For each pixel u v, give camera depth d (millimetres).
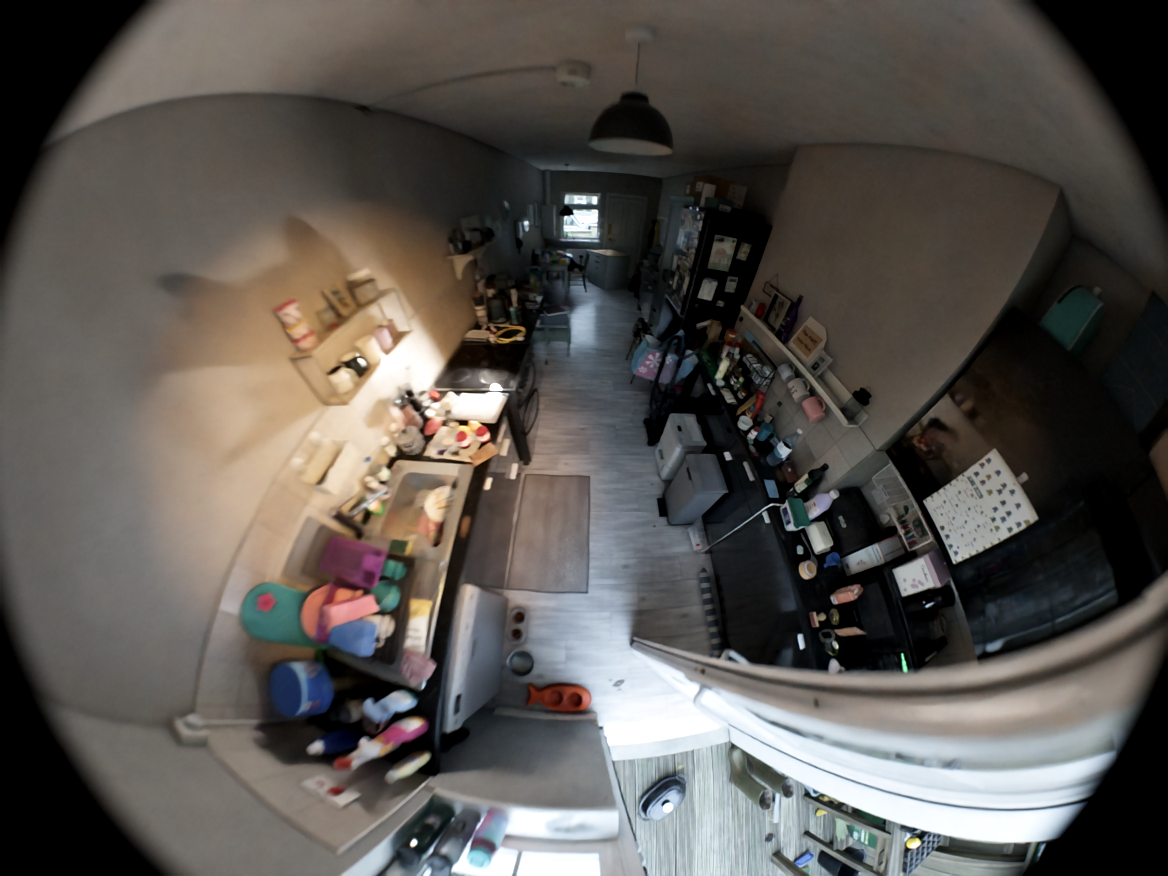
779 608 919
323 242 603
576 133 1503
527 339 2009
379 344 966
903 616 481
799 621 781
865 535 822
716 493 1505
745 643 1090
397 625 691
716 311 2203
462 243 1527
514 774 468
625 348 3679
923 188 322
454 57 351
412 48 243
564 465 2289
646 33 277
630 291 5439
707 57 353
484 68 461
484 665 939
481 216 1963
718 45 280
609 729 1009
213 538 293
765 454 1319
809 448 1149
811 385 1135
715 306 2165
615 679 1222
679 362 1878
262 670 297
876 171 475
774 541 1052
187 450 246
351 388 821
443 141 1084
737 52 287
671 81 562
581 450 2410
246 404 434
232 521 365
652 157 2261
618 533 1893
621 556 1775
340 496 835
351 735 351
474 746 604
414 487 1205
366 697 490
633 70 518
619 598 1574
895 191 439
